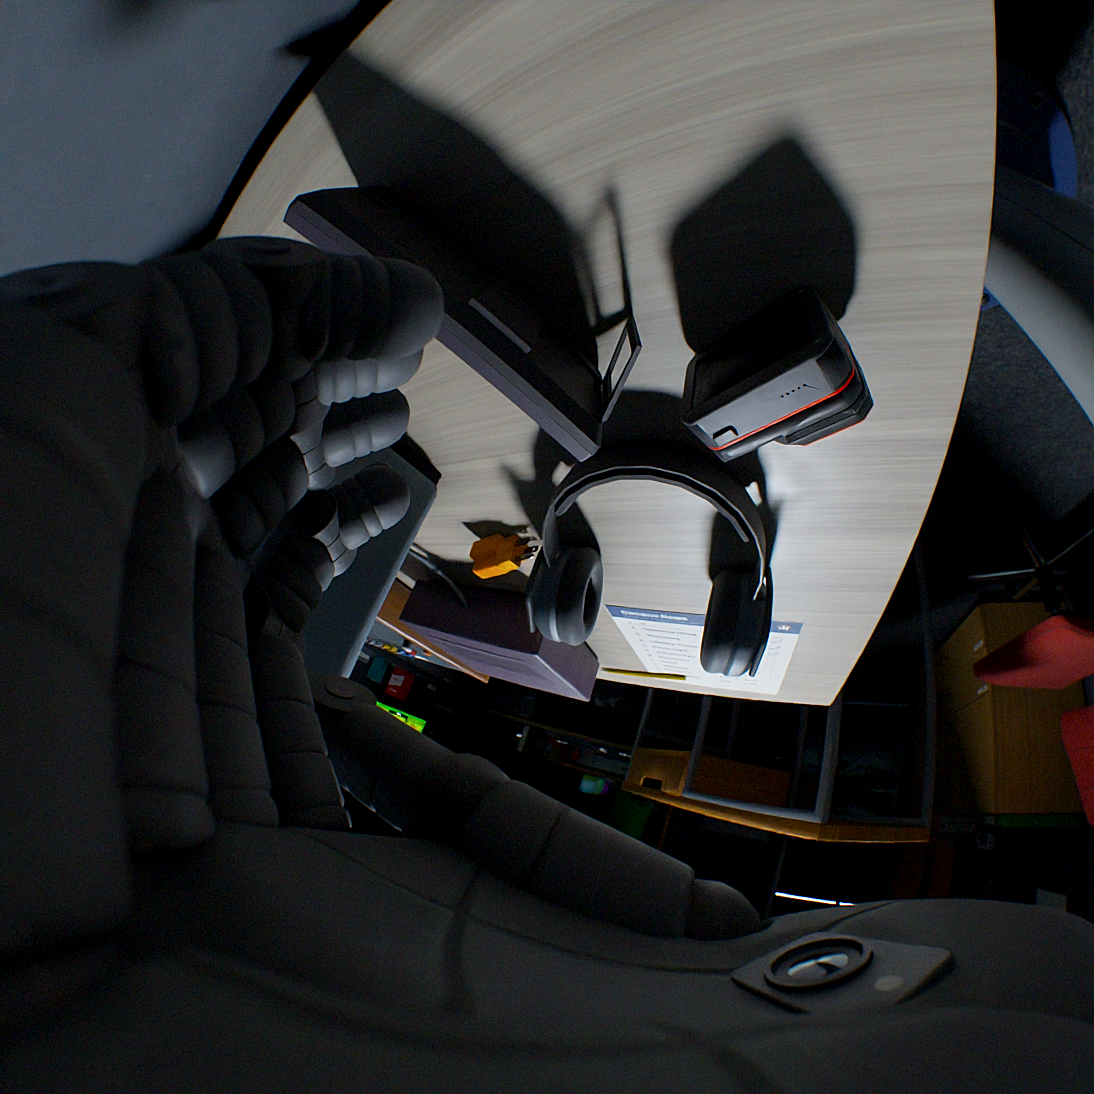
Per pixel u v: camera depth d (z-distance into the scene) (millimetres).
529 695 3492
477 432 265
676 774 1186
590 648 612
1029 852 754
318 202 95
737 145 90
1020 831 860
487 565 377
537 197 128
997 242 249
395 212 123
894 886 1715
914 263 94
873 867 6533
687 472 200
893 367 131
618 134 99
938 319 105
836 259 108
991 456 743
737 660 262
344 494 79
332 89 94
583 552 318
